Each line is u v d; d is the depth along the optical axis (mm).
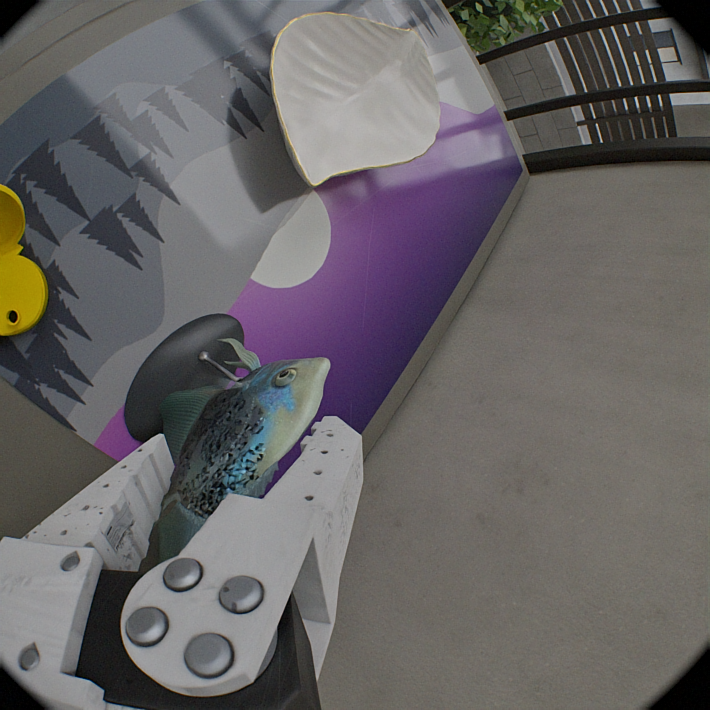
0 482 117
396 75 217
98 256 143
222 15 145
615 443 181
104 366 154
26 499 127
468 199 327
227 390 127
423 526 233
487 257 368
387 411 297
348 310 251
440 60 275
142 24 119
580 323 258
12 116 91
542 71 1852
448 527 221
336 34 169
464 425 272
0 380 117
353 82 204
